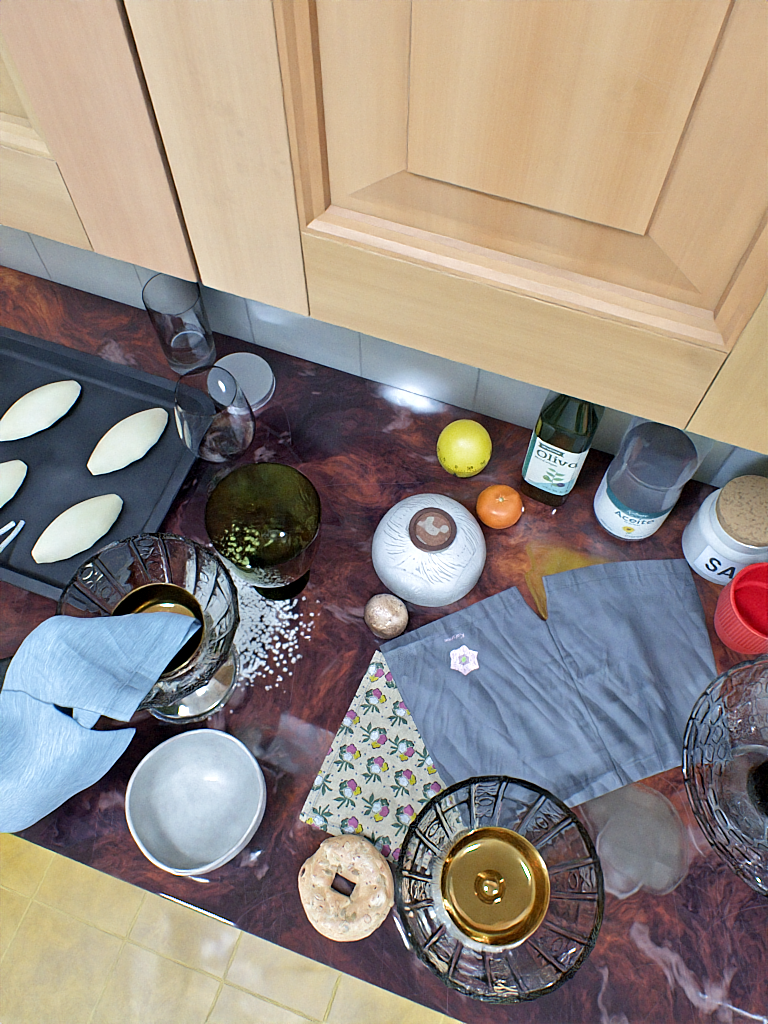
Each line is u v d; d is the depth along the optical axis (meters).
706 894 0.847
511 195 0.337
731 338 0.362
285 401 1.096
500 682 0.936
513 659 0.948
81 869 1.681
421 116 0.320
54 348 1.099
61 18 0.339
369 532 1.016
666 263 0.347
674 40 0.264
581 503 1.036
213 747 0.873
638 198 0.318
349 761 0.899
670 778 0.895
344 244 0.395
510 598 0.978
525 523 1.023
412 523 0.942
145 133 0.377
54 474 1.045
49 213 0.455
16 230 1.102
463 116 0.314
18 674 0.767
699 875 0.855
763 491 0.921
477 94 0.304
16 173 0.435
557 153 0.313
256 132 0.354
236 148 0.366
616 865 0.858
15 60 0.367
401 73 0.312
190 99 0.351
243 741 0.908
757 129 0.287
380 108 0.330
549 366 0.418
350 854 0.833
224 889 0.845
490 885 0.732
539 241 0.363
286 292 0.441
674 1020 0.800
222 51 0.325
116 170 0.406
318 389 1.105
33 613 0.969
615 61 0.276
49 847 0.861
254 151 0.364
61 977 1.600
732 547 0.922
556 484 0.981
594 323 0.382
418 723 0.915
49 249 1.113
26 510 1.023
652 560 1.001
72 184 0.426
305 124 0.348
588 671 0.943
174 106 0.358
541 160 0.318
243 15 0.308
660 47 0.267
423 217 0.376
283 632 0.960
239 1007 1.581
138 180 0.406
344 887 0.847
